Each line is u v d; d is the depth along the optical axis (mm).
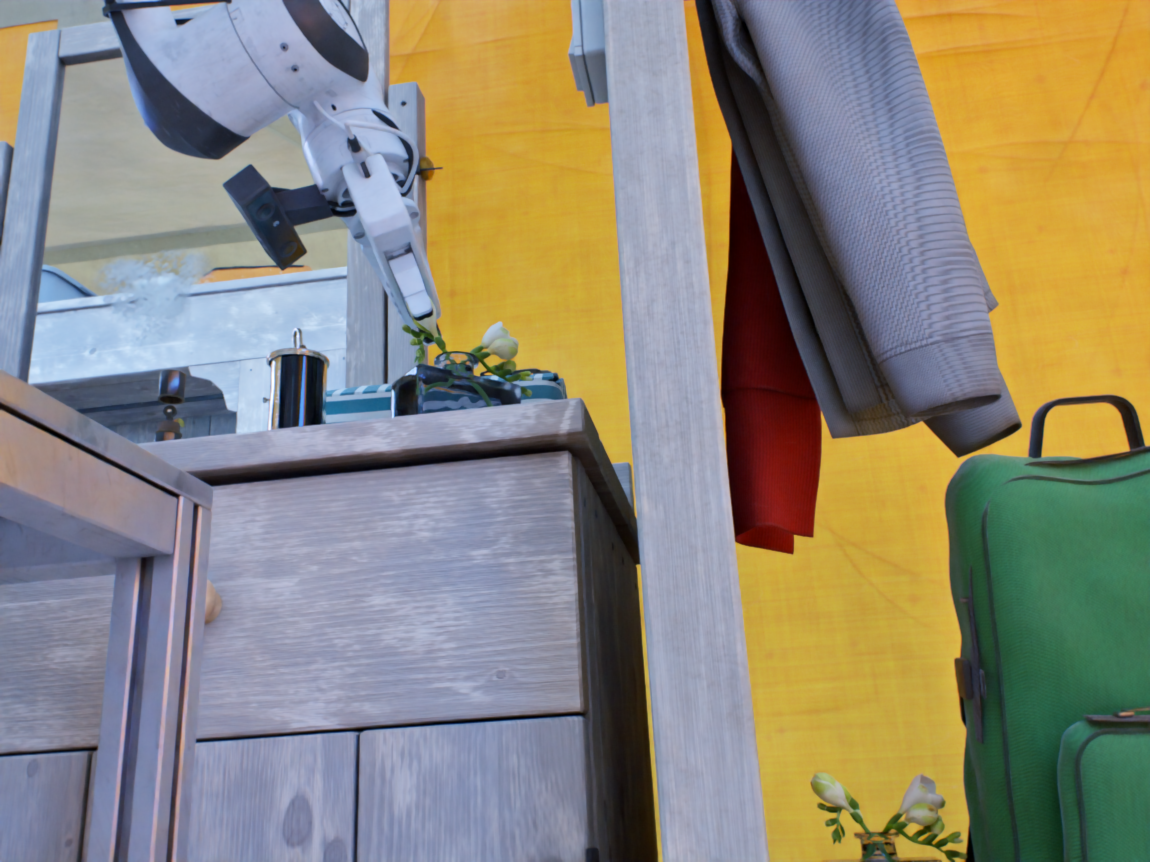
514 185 1505
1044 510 838
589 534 813
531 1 1598
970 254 886
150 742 610
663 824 549
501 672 718
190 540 661
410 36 1618
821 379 972
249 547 778
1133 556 824
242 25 832
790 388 1139
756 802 544
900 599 1236
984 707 852
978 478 863
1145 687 800
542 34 1576
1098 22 1425
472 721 729
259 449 784
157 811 598
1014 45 1436
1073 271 1322
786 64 950
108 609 781
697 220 653
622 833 826
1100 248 1328
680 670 570
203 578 673
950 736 1181
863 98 956
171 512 645
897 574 1246
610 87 694
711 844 541
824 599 1252
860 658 1223
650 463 610
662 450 611
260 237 917
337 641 744
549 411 755
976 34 1448
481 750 703
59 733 758
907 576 1244
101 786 607
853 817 951
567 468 756
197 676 655
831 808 965
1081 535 831
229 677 749
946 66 1441
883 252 880
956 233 887
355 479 781
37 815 741
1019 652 825
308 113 908
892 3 964
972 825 874
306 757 721
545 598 729
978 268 927
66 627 783
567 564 733
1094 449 1250
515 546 744
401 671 730
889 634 1225
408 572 751
